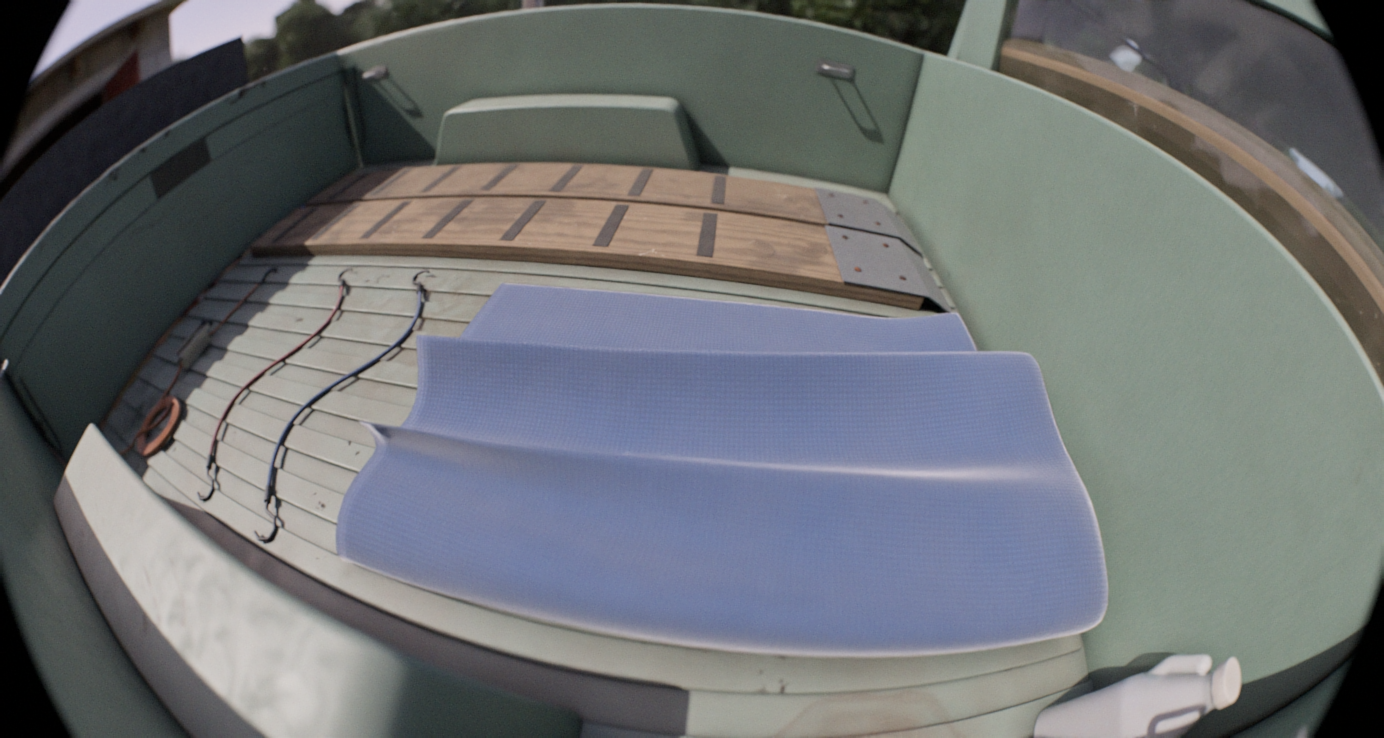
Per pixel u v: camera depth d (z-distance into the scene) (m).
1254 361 0.182
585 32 1.048
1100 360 0.444
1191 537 0.239
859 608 0.335
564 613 0.345
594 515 0.411
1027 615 0.313
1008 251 0.682
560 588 0.344
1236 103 0.418
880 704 0.342
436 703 0.189
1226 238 0.212
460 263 0.829
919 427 0.527
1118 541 0.355
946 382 0.534
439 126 1.255
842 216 1.018
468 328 0.668
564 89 1.177
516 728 0.243
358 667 0.166
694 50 1.077
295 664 0.151
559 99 1.126
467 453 0.416
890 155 1.227
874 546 0.386
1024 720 0.296
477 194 1.005
